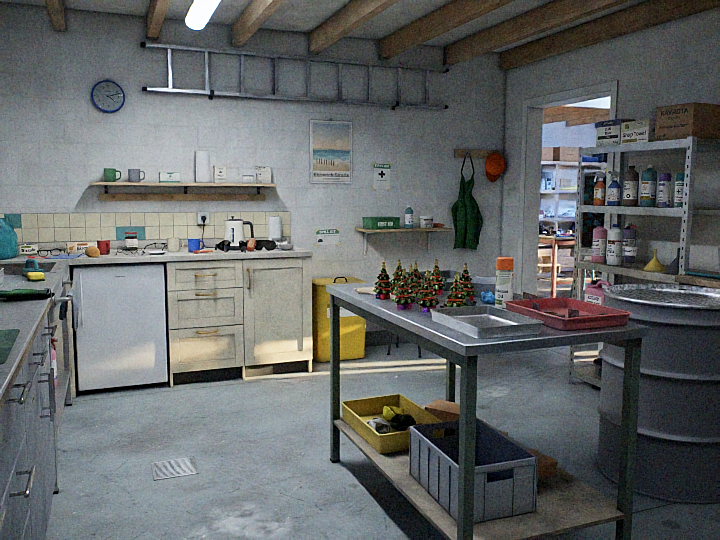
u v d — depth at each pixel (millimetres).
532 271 5619
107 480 2944
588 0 3822
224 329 4400
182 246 4508
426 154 5496
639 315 2775
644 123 3817
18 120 4323
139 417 3756
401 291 2435
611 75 4528
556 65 5068
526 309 2246
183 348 4317
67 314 3909
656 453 2780
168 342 4329
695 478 2741
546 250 9821
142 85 4589
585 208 4252
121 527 2537
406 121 5392
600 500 2318
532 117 5444
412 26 4659
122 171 4601
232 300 4406
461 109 5576
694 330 2670
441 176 5574
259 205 5001
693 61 3901
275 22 4680
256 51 4863
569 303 2448
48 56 4348
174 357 4293
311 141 5088
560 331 2075
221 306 4382
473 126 5639
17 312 2249
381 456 2688
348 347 5027
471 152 5639
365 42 5180
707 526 2568
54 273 3334
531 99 5359
